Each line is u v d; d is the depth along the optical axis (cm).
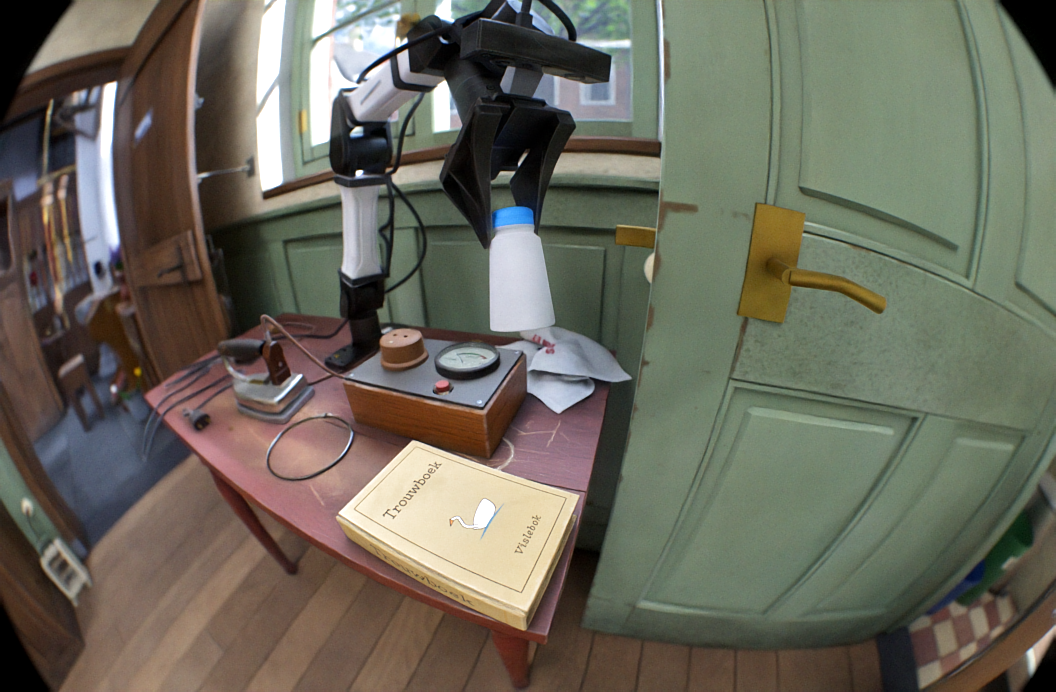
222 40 52.3
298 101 72.9
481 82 25.2
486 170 25.7
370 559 27.3
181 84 38.3
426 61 26.0
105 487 85.7
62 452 86.3
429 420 40.0
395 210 69.7
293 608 75.9
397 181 65.4
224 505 105.1
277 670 55.9
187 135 45.7
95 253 173.7
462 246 70.0
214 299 68.6
